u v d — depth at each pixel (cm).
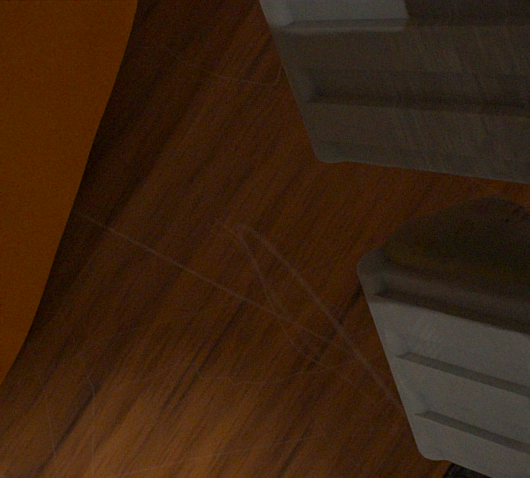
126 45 11.8
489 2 6.6
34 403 12.6
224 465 12.6
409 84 7.6
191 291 12.7
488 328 8.1
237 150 12.8
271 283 12.7
